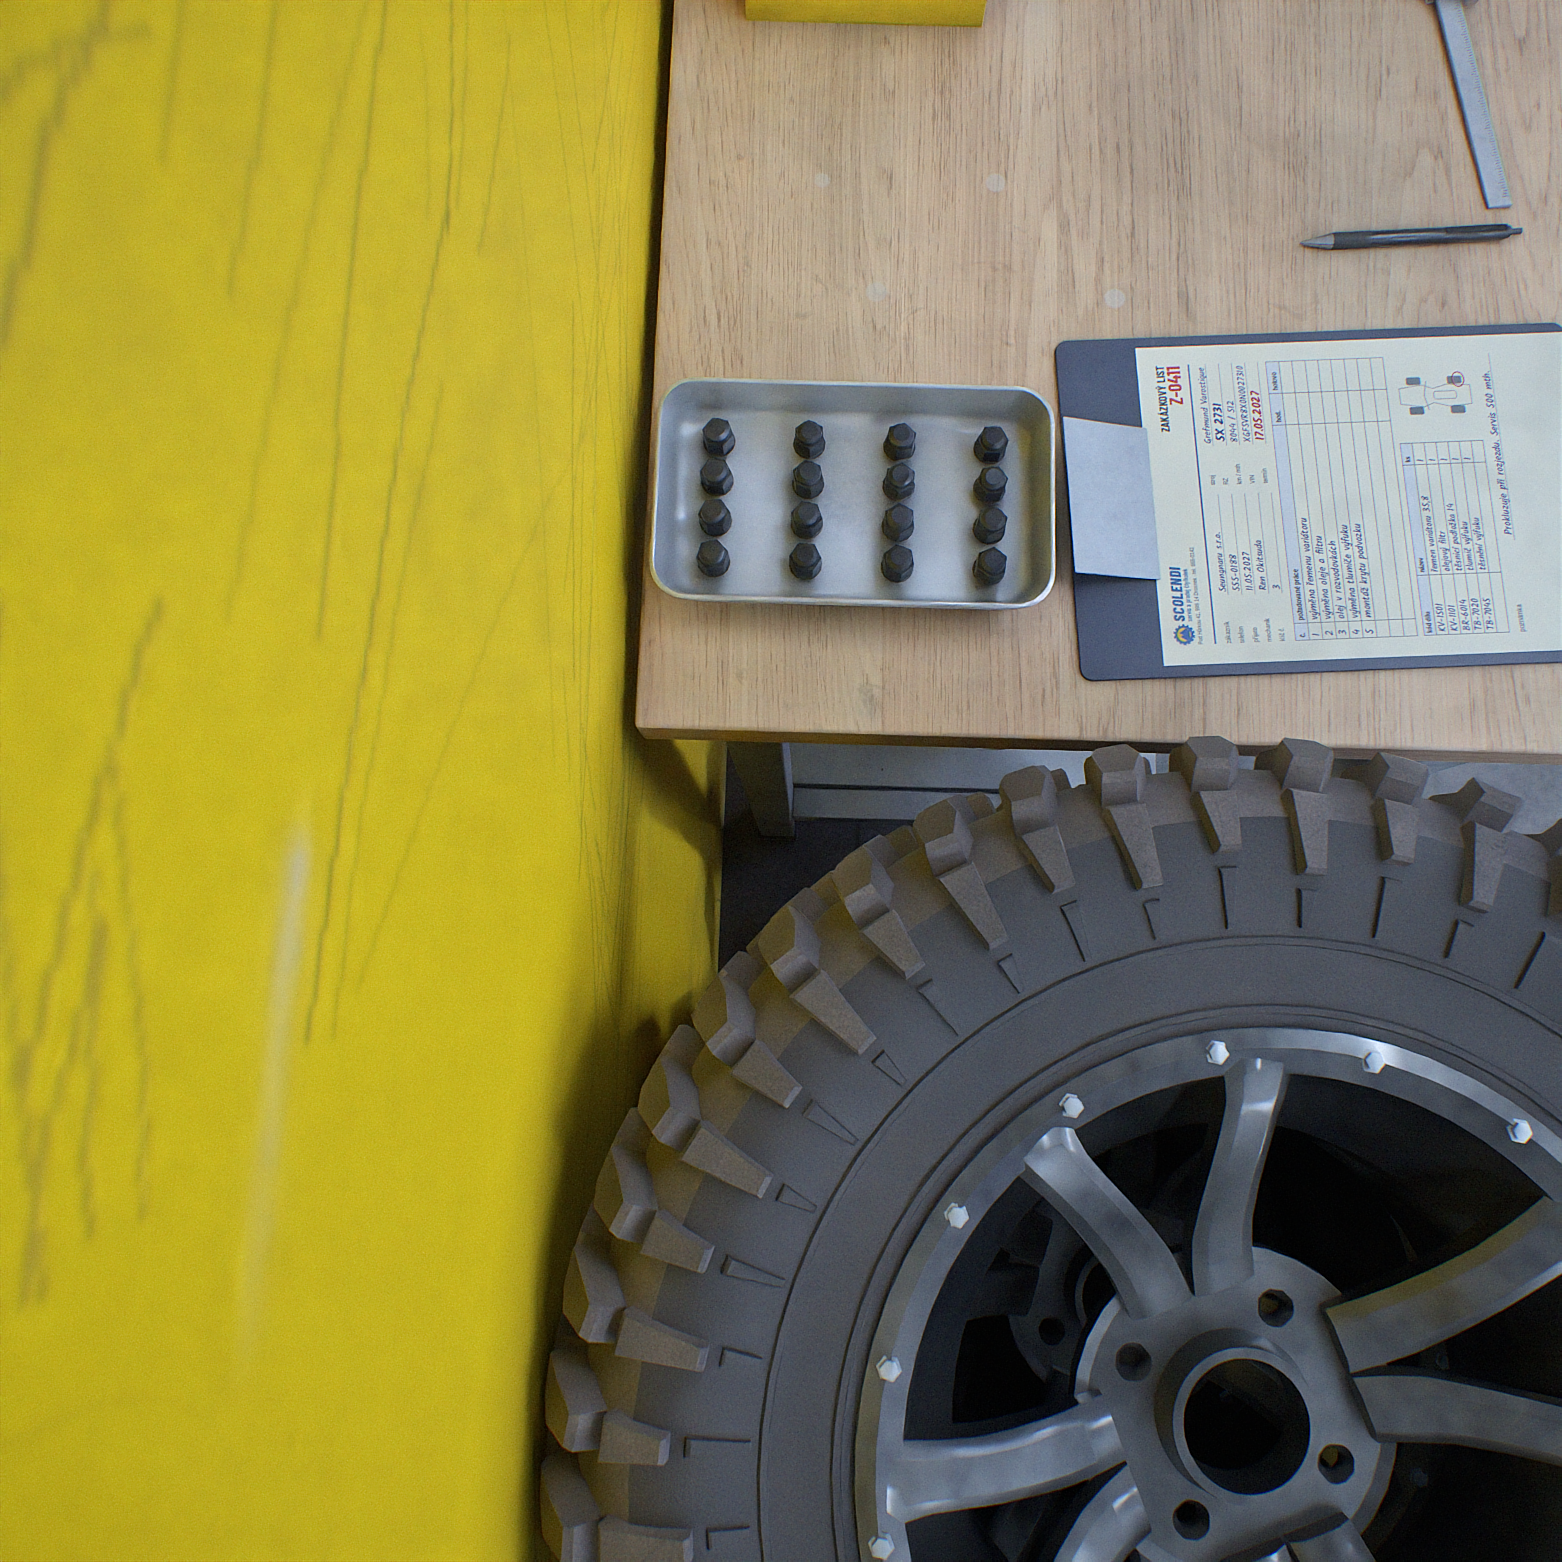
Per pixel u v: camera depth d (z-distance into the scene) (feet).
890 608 2.446
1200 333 2.547
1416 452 2.492
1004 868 1.826
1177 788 1.890
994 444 2.381
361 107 1.017
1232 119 2.630
